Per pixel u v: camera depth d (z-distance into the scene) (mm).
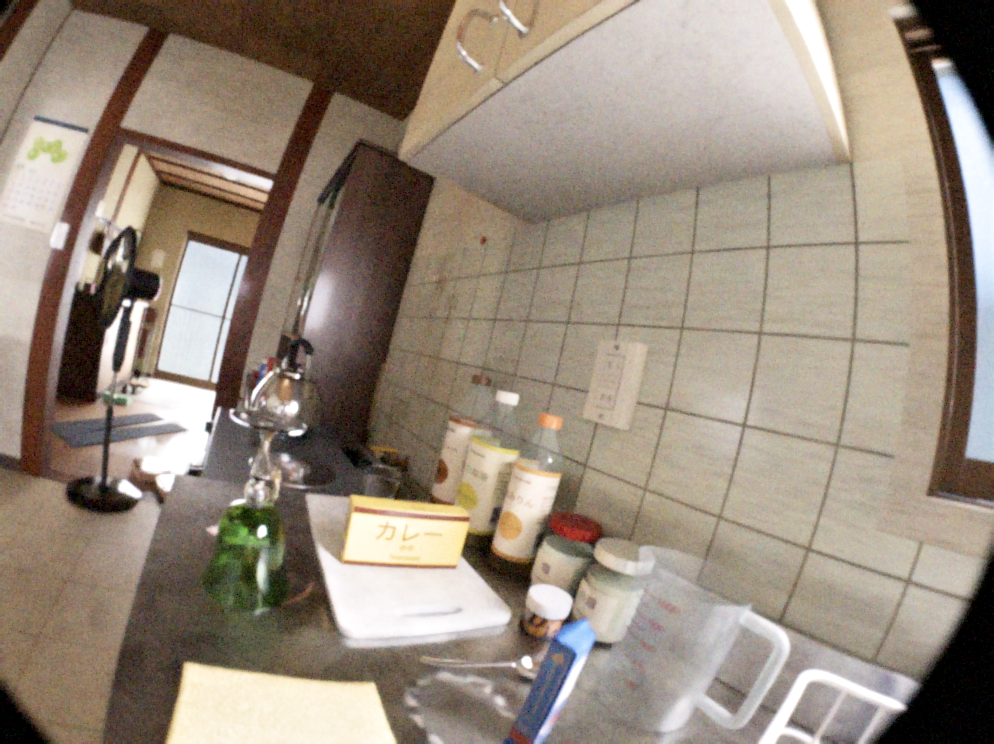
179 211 3993
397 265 1336
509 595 447
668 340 485
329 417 1260
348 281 1254
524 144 515
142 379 3818
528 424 681
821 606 245
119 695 146
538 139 494
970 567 138
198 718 157
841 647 211
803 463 307
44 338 1267
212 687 188
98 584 910
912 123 227
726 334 415
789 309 352
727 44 241
